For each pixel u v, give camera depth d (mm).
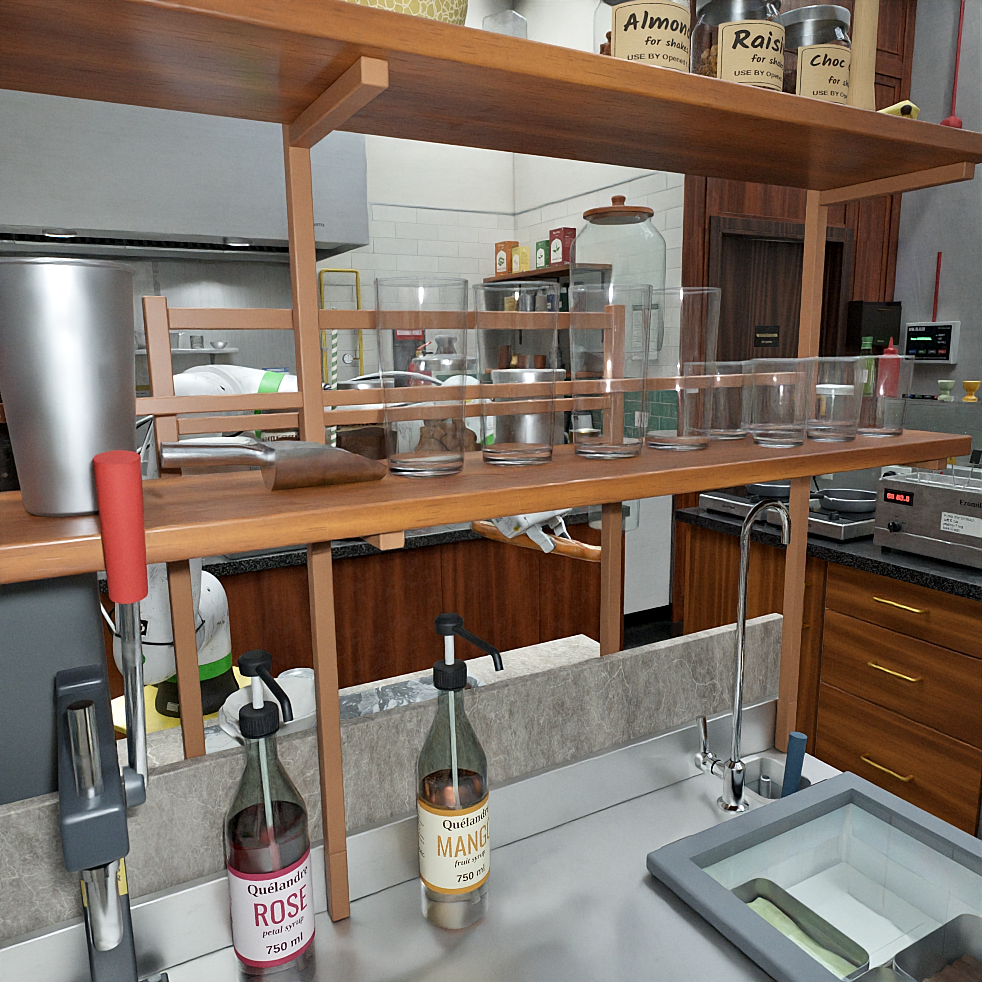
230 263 4516
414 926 836
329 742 807
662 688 1085
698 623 2928
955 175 876
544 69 576
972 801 2074
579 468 709
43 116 3150
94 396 519
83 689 639
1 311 495
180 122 3393
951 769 2116
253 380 1376
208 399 700
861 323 4563
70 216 3248
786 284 4479
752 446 845
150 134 3344
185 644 782
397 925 838
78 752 476
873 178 953
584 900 872
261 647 2389
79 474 523
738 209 4114
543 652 1580
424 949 804
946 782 2133
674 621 4306
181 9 458
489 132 726
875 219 4648
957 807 2112
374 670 2589
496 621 2796
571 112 667
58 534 478
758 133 742
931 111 4513
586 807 1026
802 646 2514
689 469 708
